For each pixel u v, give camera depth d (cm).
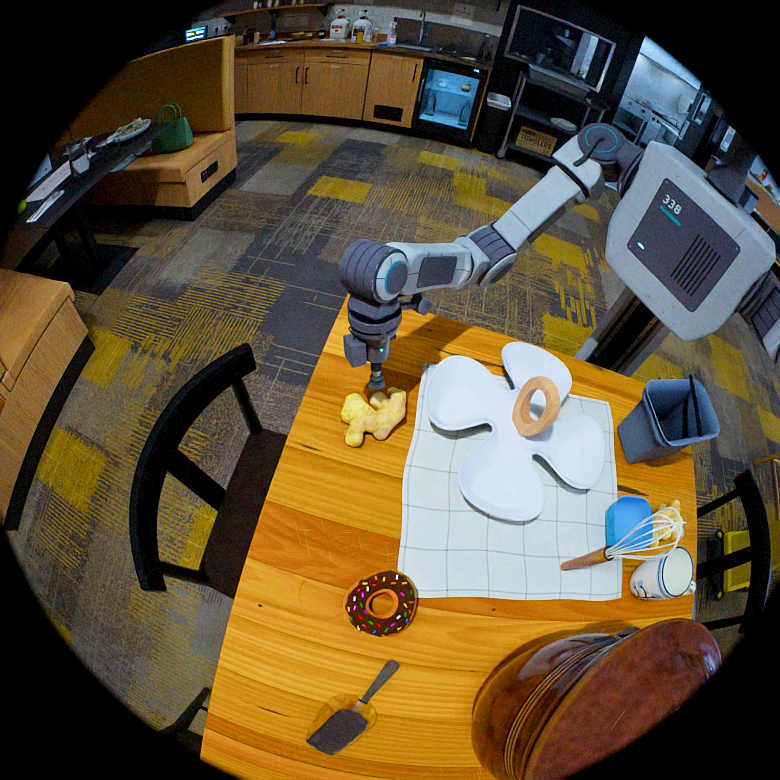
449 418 65.1
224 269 177.0
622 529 58.2
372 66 235.8
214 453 129.0
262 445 86.7
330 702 38.4
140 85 141.9
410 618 45.4
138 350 145.2
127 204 184.8
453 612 49.0
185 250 181.8
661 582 43.7
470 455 57.7
